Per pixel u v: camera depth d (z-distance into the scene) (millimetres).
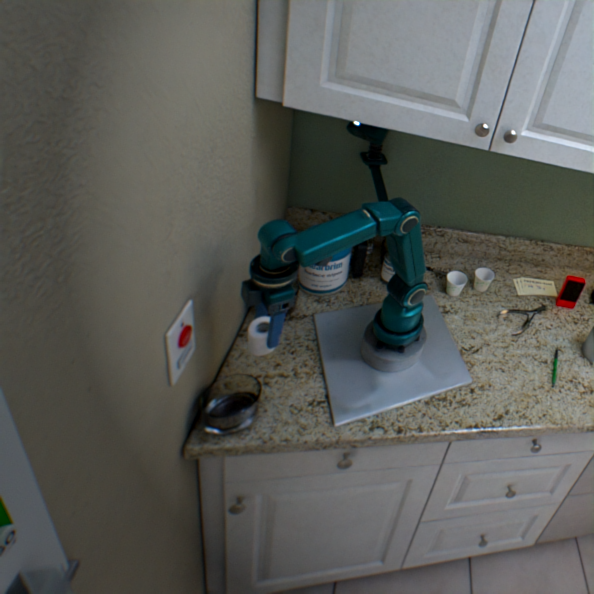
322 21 719
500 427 967
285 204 1190
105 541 536
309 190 1206
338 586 1298
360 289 1168
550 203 1455
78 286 397
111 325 462
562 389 1119
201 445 744
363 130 1027
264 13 708
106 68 380
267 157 930
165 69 473
